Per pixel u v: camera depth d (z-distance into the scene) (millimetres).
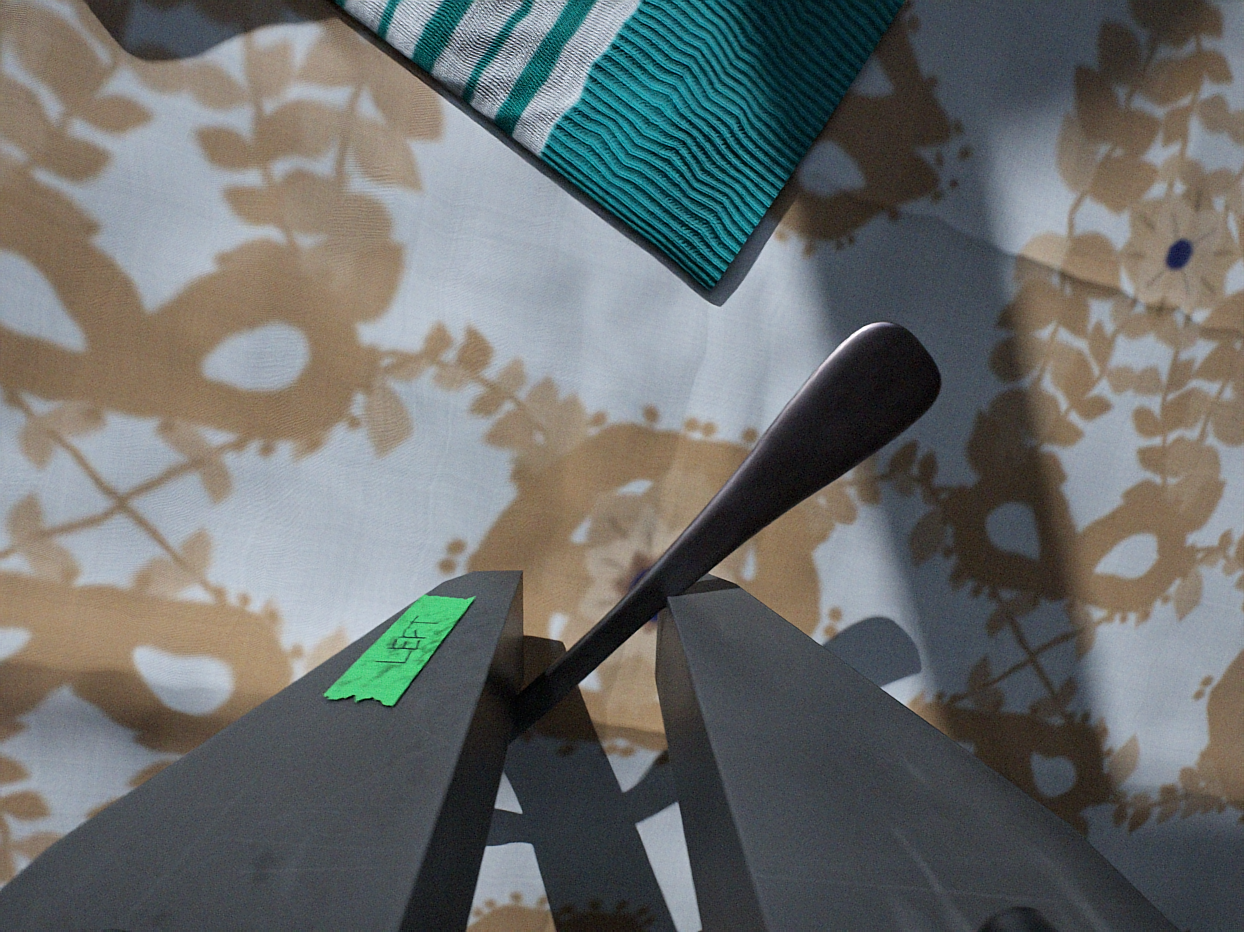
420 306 99
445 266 99
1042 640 135
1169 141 119
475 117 96
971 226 114
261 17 88
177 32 87
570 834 122
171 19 87
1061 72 112
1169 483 134
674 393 110
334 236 95
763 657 73
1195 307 127
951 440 122
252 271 94
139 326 93
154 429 96
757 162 103
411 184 96
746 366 111
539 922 124
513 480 107
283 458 100
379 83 93
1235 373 131
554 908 124
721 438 112
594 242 102
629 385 107
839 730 59
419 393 102
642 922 129
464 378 103
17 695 95
